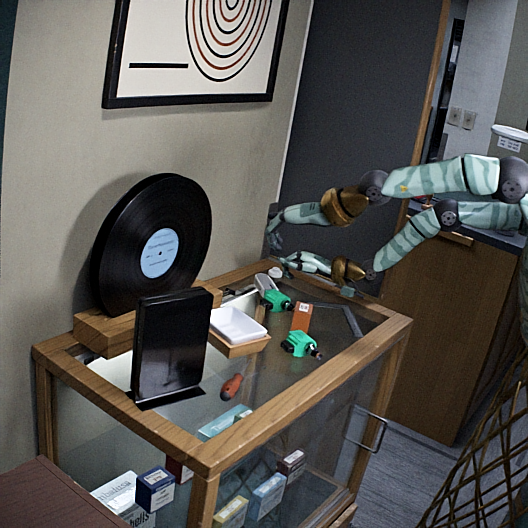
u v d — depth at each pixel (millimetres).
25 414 1141
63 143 1009
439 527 1293
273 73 1396
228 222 1494
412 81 1383
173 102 1168
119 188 1159
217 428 1632
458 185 902
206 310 997
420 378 2587
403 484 2303
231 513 1392
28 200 990
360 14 1414
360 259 1569
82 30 948
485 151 3508
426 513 1417
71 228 1093
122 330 1101
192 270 1288
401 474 2361
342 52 1467
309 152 1586
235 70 1298
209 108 1289
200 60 1198
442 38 1331
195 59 1186
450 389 2515
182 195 1169
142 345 939
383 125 1452
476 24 3341
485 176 878
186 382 1031
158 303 927
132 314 1162
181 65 1161
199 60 1196
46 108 952
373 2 1387
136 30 1034
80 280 1156
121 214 1053
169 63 1132
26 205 990
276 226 1057
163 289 1232
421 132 1404
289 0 1341
